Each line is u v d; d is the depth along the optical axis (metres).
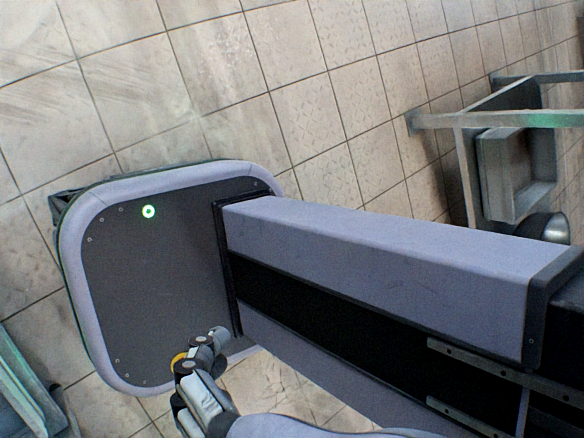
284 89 1.098
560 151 2.245
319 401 1.355
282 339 0.687
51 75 0.765
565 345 0.303
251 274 0.718
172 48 0.907
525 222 1.470
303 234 0.560
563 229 1.559
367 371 0.519
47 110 0.773
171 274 0.733
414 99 1.407
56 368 0.854
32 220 0.789
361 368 0.528
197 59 0.945
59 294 0.841
